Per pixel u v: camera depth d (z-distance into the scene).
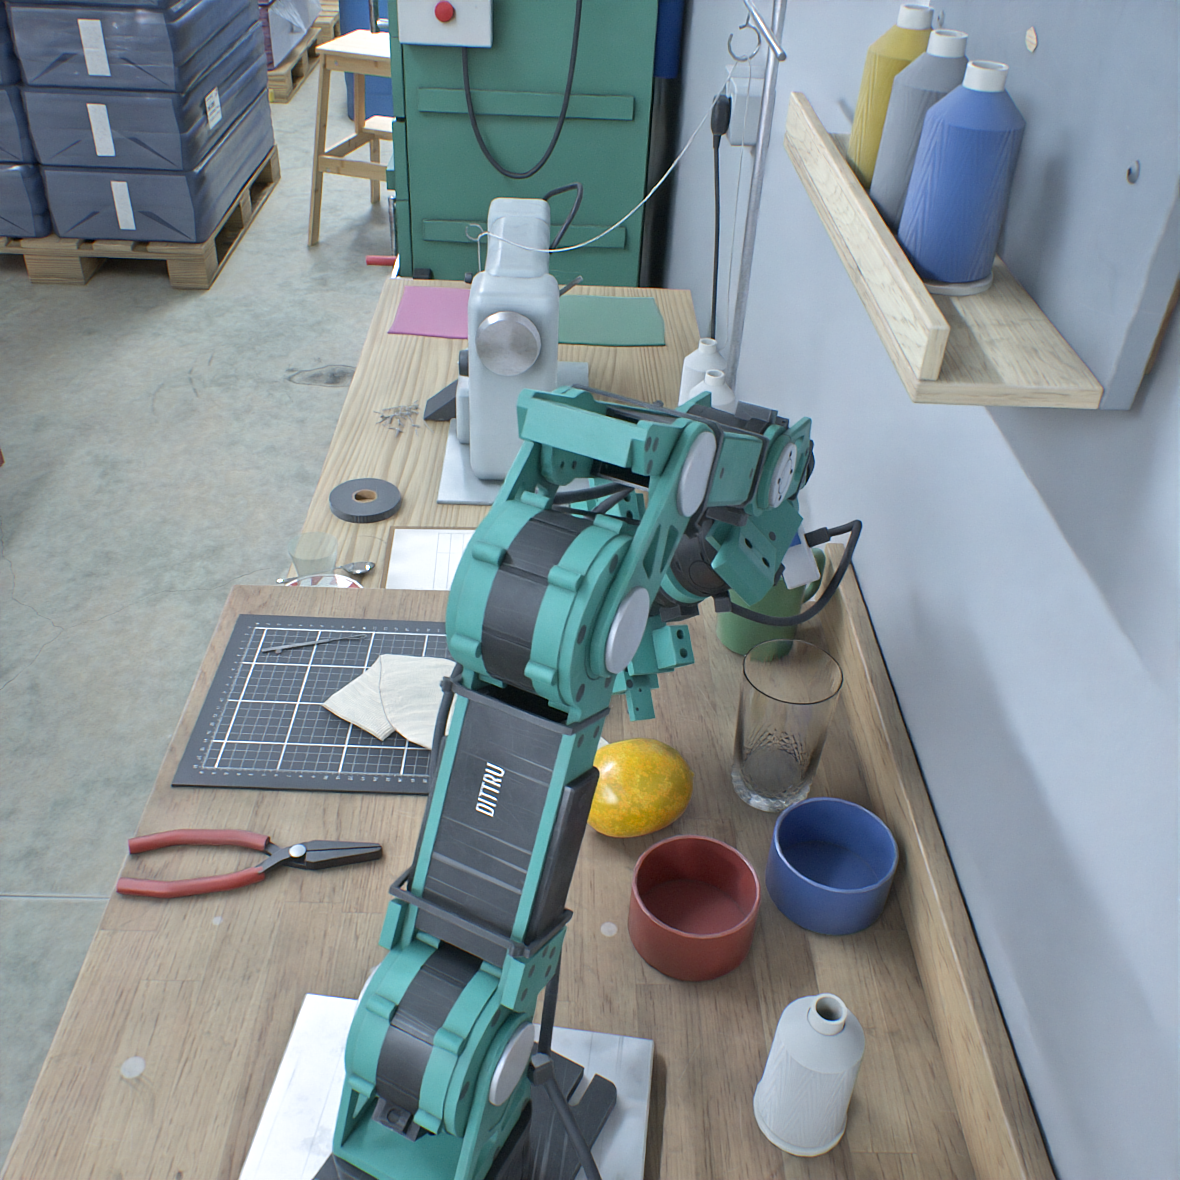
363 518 1.442
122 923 0.817
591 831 0.903
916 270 0.629
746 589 0.741
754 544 0.757
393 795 0.925
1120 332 0.532
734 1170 0.695
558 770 0.537
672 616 0.831
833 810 0.878
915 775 0.869
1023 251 0.645
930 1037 0.772
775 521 0.793
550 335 1.397
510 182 2.746
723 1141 0.709
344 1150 0.595
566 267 2.872
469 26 2.487
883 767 0.908
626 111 2.637
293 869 0.861
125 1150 0.689
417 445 1.608
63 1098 0.713
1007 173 0.598
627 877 0.869
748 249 1.203
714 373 1.259
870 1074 0.749
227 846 0.876
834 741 0.996
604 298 2.040
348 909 0.835
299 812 0.906
